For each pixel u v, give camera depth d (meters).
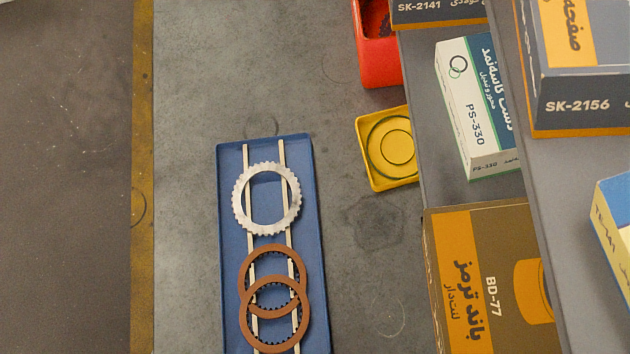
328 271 1.869
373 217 1.932
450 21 1.577
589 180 1.018
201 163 1.981
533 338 1.256
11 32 3.311
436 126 1.482
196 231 1.901
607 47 1.013
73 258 2.891
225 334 1.791
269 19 2.178
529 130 1.047
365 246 1.899
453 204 1.414
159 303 1.822
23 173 3.033
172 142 2.004
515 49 1.102
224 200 1.935
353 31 2.170
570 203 1.003
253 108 2.054
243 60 2.117
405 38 1.567
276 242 1.892
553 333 1.261
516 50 1.102
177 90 2.070
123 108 3.170
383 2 2.212
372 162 1.989
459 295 1.283
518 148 1.061
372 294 1.848
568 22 1.029
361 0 2.213
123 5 3.390
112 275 2.868
